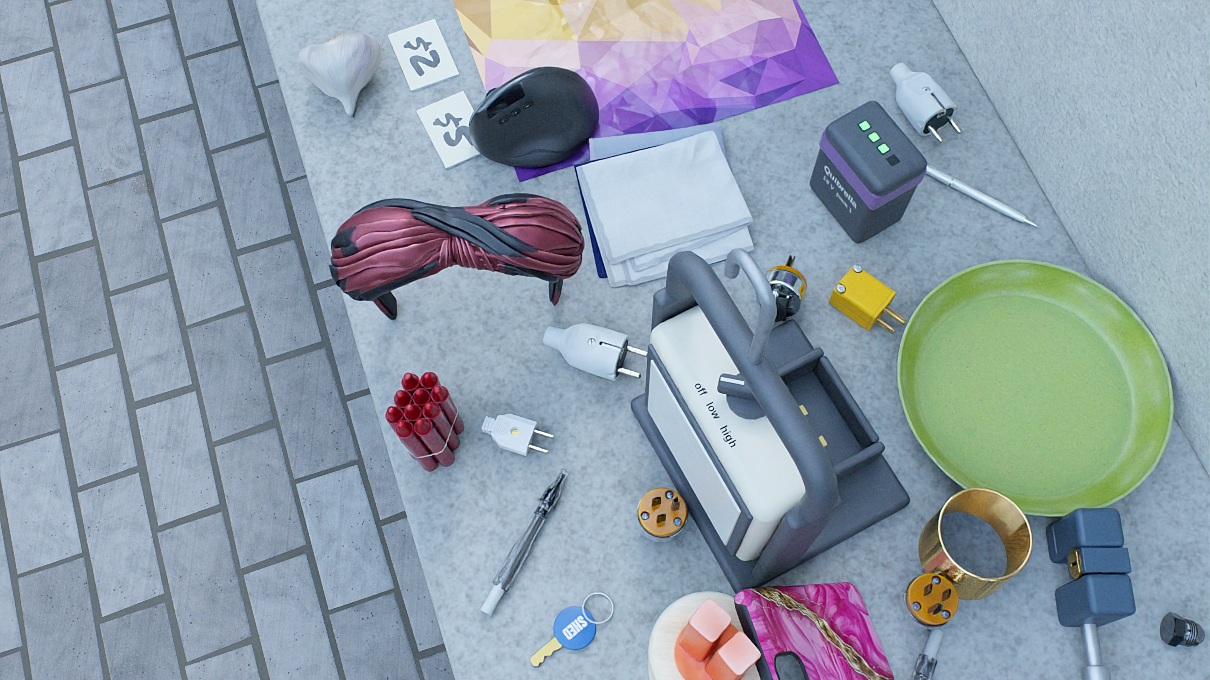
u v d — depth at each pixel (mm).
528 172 956
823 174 907
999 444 855
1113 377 873
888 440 863
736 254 553
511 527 841
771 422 609
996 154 958
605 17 1017
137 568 1636
